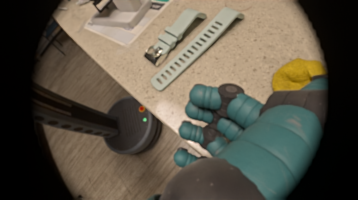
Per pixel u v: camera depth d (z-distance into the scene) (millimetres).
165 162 981
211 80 154
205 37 172
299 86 121
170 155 993
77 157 1185
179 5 230
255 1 190
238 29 175
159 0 254
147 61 192
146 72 184
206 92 71
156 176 954
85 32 285
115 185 993
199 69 164
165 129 1086
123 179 1000
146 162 1015
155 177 953
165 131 1079
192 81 160
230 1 203
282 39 152
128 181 984
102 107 1349
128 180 988
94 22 275
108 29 258
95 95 1446
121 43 225
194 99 73
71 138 1296
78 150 1214
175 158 90
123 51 213
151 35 214
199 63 168
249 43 161
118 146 892
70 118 584
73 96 1547
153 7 248
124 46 218
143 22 234
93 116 747
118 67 203
